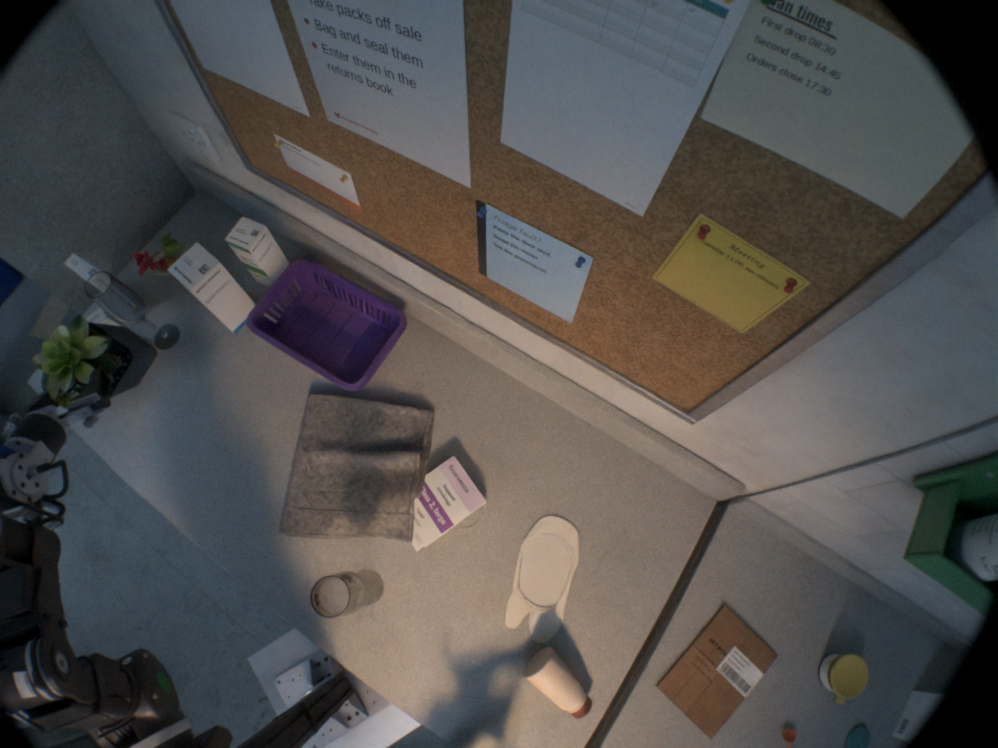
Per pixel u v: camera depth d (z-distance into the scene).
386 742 1.107
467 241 0.633
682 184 0.371
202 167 1.009
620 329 0.595
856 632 0.762
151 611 1.643
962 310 0.307
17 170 0.797
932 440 0.429
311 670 1.126
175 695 0.565
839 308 0.364
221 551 0.835
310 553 0.832
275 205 0.963
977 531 0.394
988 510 0.414
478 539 0.835
